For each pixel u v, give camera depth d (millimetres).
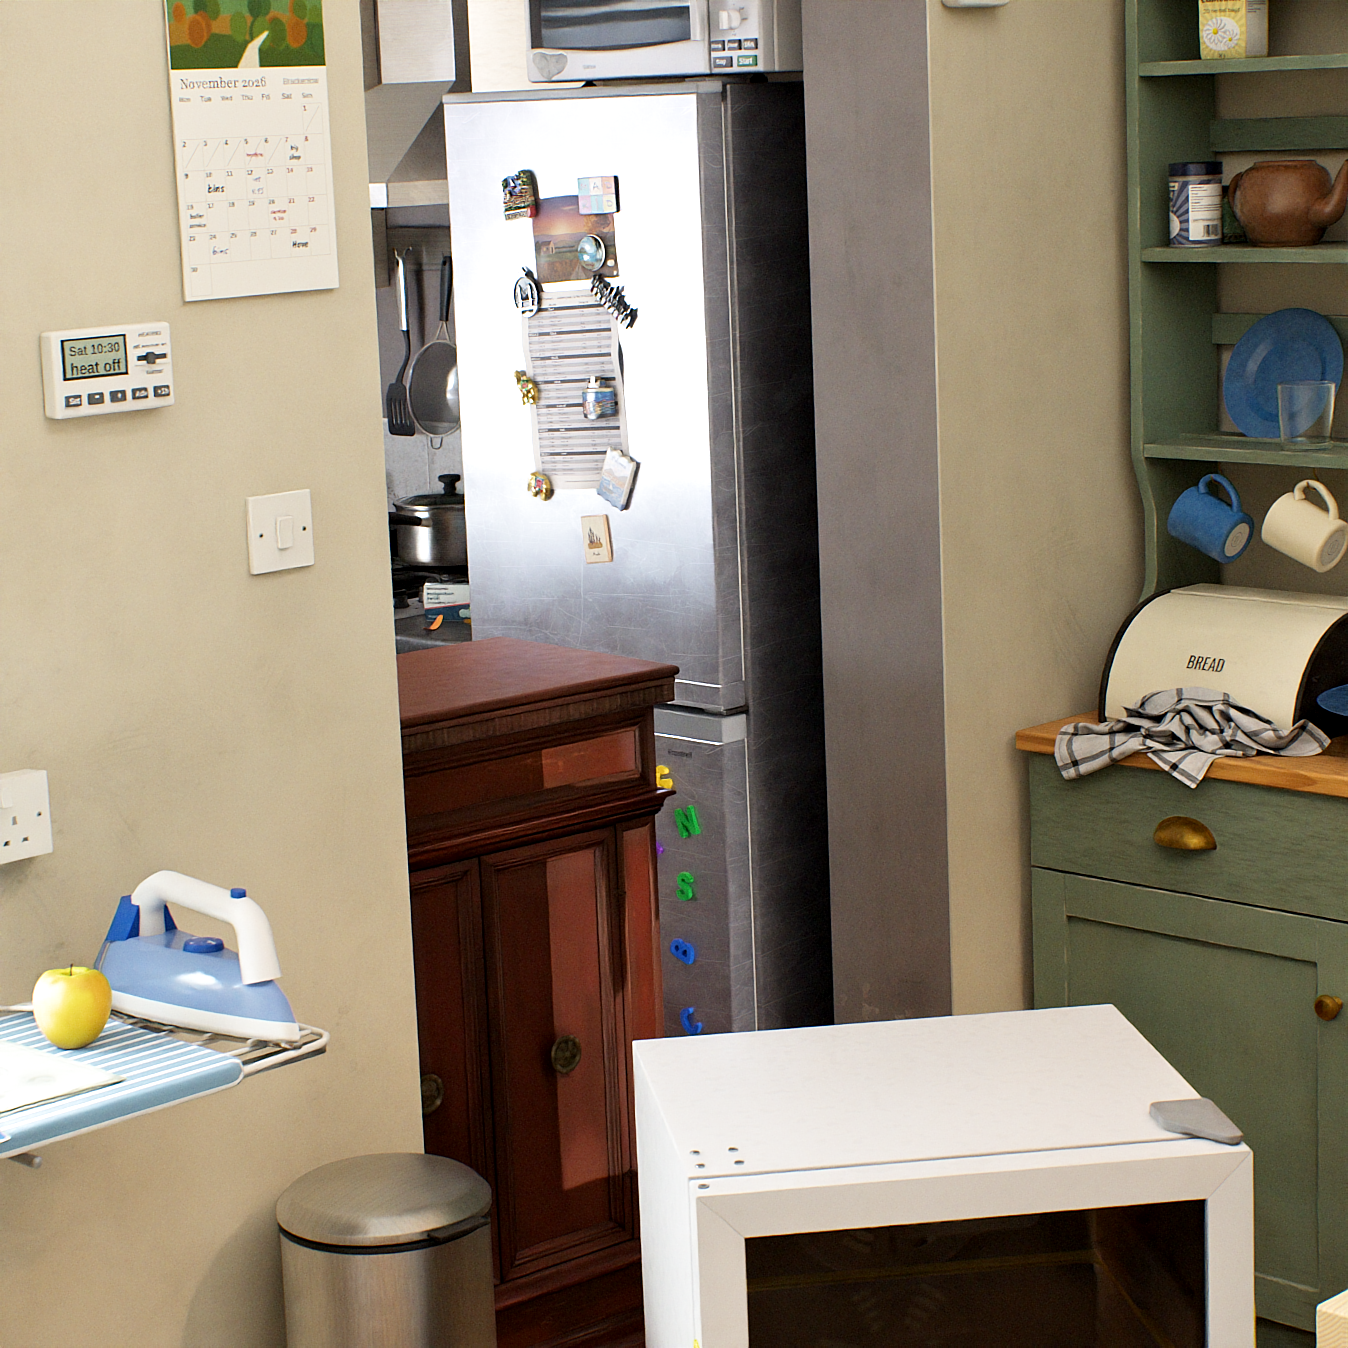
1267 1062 4235
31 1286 3362
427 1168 3492
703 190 4448
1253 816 4179
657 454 4591
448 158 4815
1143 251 4473
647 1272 3048
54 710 3312
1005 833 4476
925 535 4334
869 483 4393
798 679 4688
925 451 4311
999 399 4372
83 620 3327
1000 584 4413
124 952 3238
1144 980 4363
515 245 4738
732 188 4489
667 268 4517
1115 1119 2765
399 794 3663
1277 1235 4267
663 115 4476
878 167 4292
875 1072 2925
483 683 4180
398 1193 3430
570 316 4675
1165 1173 2666
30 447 3259
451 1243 3419
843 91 4316
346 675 3589
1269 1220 4273
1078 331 4483
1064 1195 2658
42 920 3327
